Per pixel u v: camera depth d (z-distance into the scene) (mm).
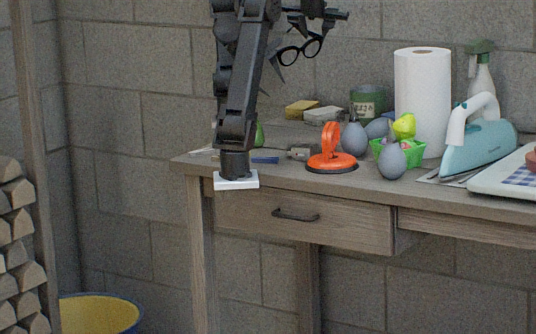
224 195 2680
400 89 2638
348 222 2513
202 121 3371
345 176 2542
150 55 3414
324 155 2560
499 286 2980
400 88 2637
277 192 2596
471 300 3035
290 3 3107
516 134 2621
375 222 2475
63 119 3655
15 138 3496
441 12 2876
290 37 3134
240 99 2493
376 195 2441
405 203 2408
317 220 2556
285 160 2683
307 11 2820
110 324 3655
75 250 3773
